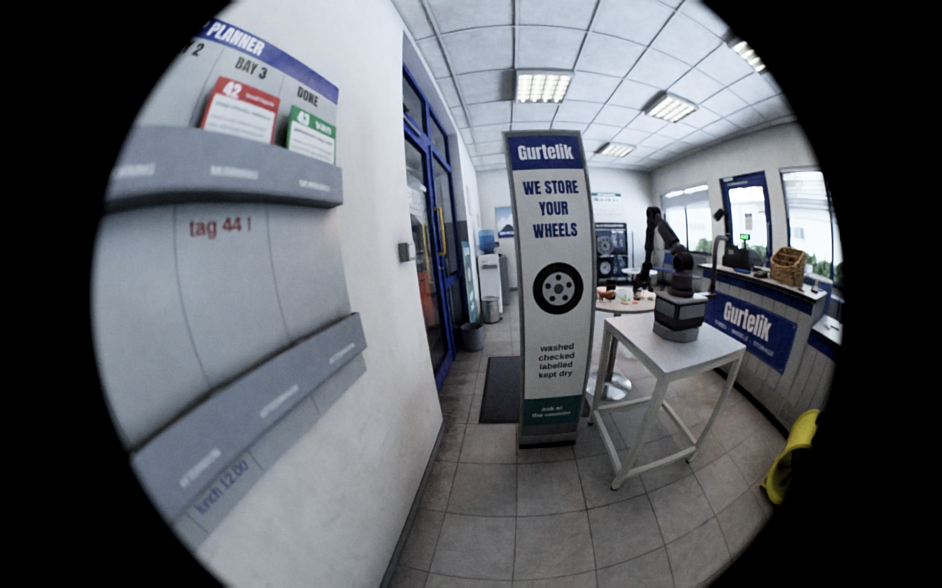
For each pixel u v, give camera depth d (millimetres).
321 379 381
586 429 1135
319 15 186
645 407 1137
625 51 776
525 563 436
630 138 2506
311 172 357
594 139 2831
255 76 151
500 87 1707
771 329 496
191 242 150
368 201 692
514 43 1019
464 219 2925
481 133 2853
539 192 800
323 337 405
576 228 810
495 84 1653
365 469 522
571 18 609
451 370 2102
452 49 1099
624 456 843
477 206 4503
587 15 525
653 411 539
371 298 708
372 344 691
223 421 152
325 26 240
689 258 605
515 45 1037
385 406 714
